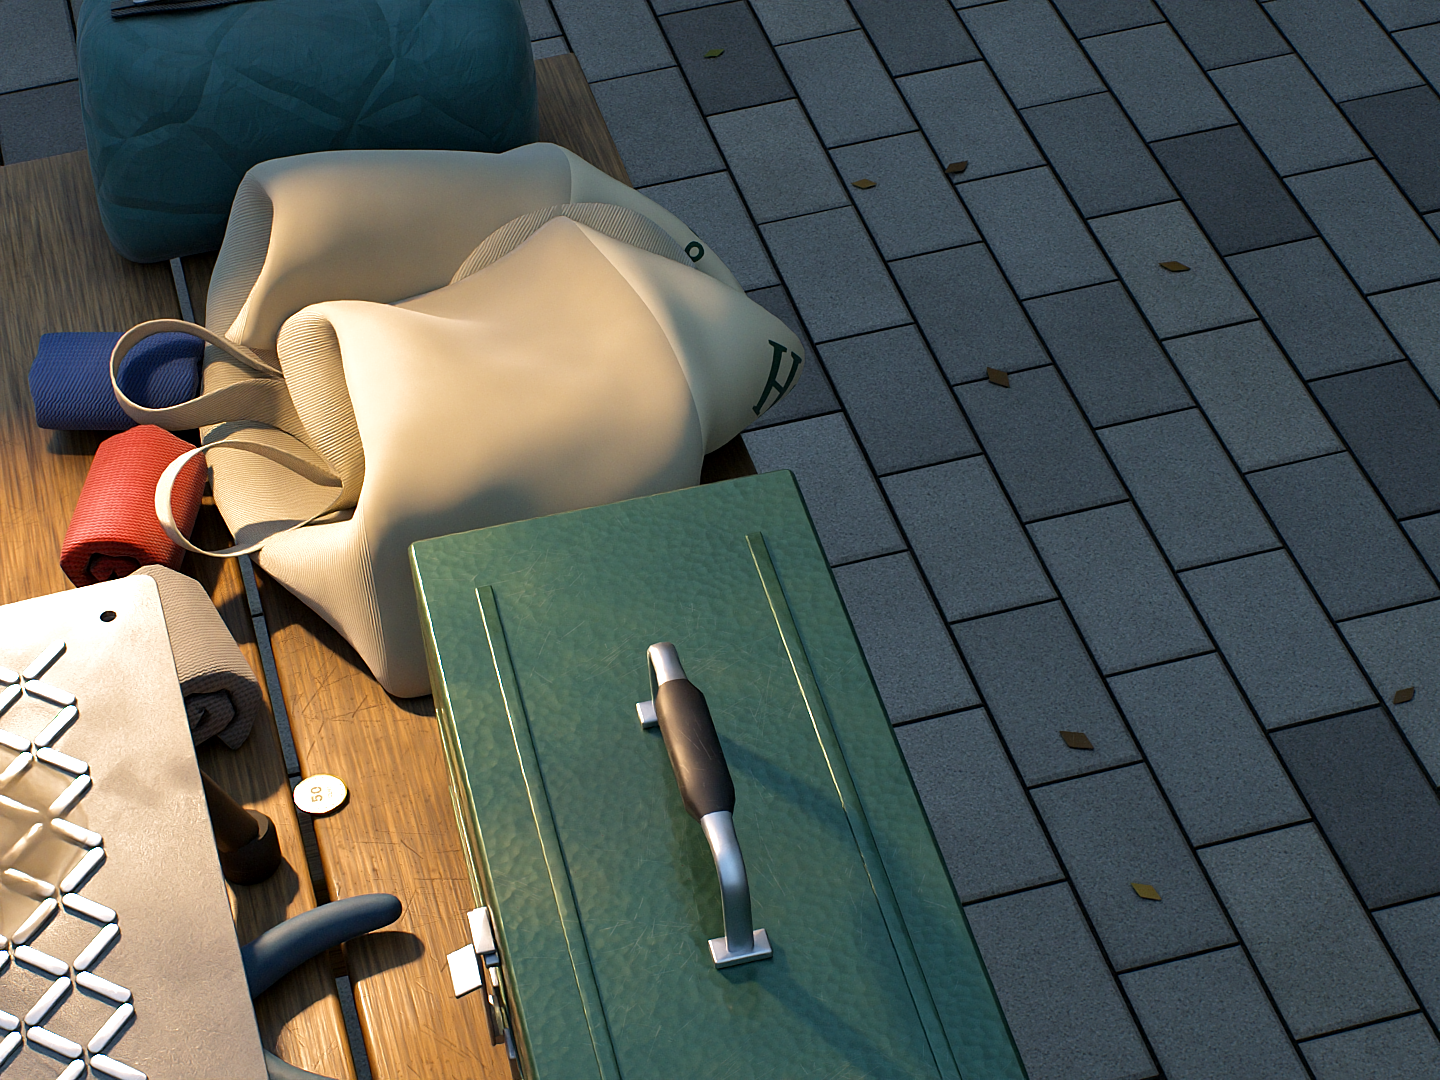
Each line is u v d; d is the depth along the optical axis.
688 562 1.342
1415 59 3.234
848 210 3.104
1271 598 2.650
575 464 1.476
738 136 3.214
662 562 1.343
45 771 1.229
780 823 1.225
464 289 1.599
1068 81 3.247
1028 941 2.388
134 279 1.770
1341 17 3.300
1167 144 3.151
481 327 1.542
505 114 1.746
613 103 3.273
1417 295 2.943
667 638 1.308
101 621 1.292
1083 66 3.266
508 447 1.470
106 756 1.233
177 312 1.745
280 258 1.550
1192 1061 2.292
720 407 1.520
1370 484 2.759
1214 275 2.986
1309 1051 2.292
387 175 1.588
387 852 1.429
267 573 1.537
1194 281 2.981
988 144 3.173
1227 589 2.662
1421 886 2.403
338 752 1.479
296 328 1.546
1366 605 2.636
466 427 1.472
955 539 2.733
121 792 1.218
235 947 1.154
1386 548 2.686
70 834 1.201
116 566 1.535
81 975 1.147
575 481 1.475
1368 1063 2.280
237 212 1.642
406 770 1.467
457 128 1.743
